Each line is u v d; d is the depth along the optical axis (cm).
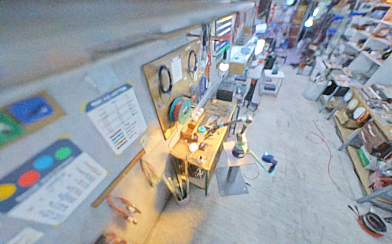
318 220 174.2
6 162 47.6
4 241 52.3
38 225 61.0
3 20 12.7
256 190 202.9
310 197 194.4
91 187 79.7
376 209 181.9
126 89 84.0
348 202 188.7
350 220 173.5
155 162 137.1
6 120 44.4
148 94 102.9
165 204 189.7
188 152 157.4
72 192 70.6
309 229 167.6
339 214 178.5
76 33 9.3
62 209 68.3
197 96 177.2
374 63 305.8
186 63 138.6
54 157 59.7
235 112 312.3
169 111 132.9
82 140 68.6
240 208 185.9
